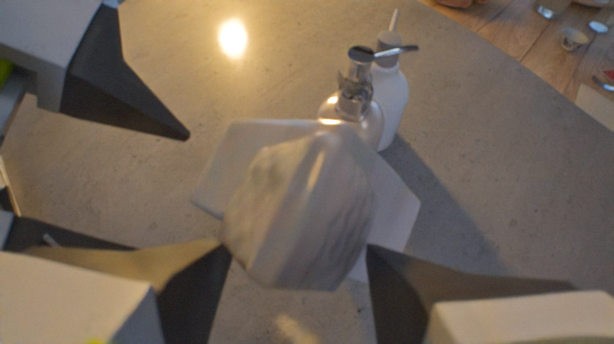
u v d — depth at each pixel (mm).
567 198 424
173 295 56
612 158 461
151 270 56
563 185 436
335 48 577
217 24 623
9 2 81
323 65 554
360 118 261
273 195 61
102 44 104
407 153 465
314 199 55
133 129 132
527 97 527
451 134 482
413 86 530
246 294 372
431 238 403
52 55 87
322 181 56
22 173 457
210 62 564
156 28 630
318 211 57
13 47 79
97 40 103
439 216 417
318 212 57
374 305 89
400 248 135
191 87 535
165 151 471
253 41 590
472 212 419
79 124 505
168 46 595
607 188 431
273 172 68
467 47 589
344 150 59
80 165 462
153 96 124
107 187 442
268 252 53
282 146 76
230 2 665
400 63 558
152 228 412
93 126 501
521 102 520
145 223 415
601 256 376
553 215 411
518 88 537
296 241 54
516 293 52
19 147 486
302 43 584
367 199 80
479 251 392
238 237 67
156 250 73
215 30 613
